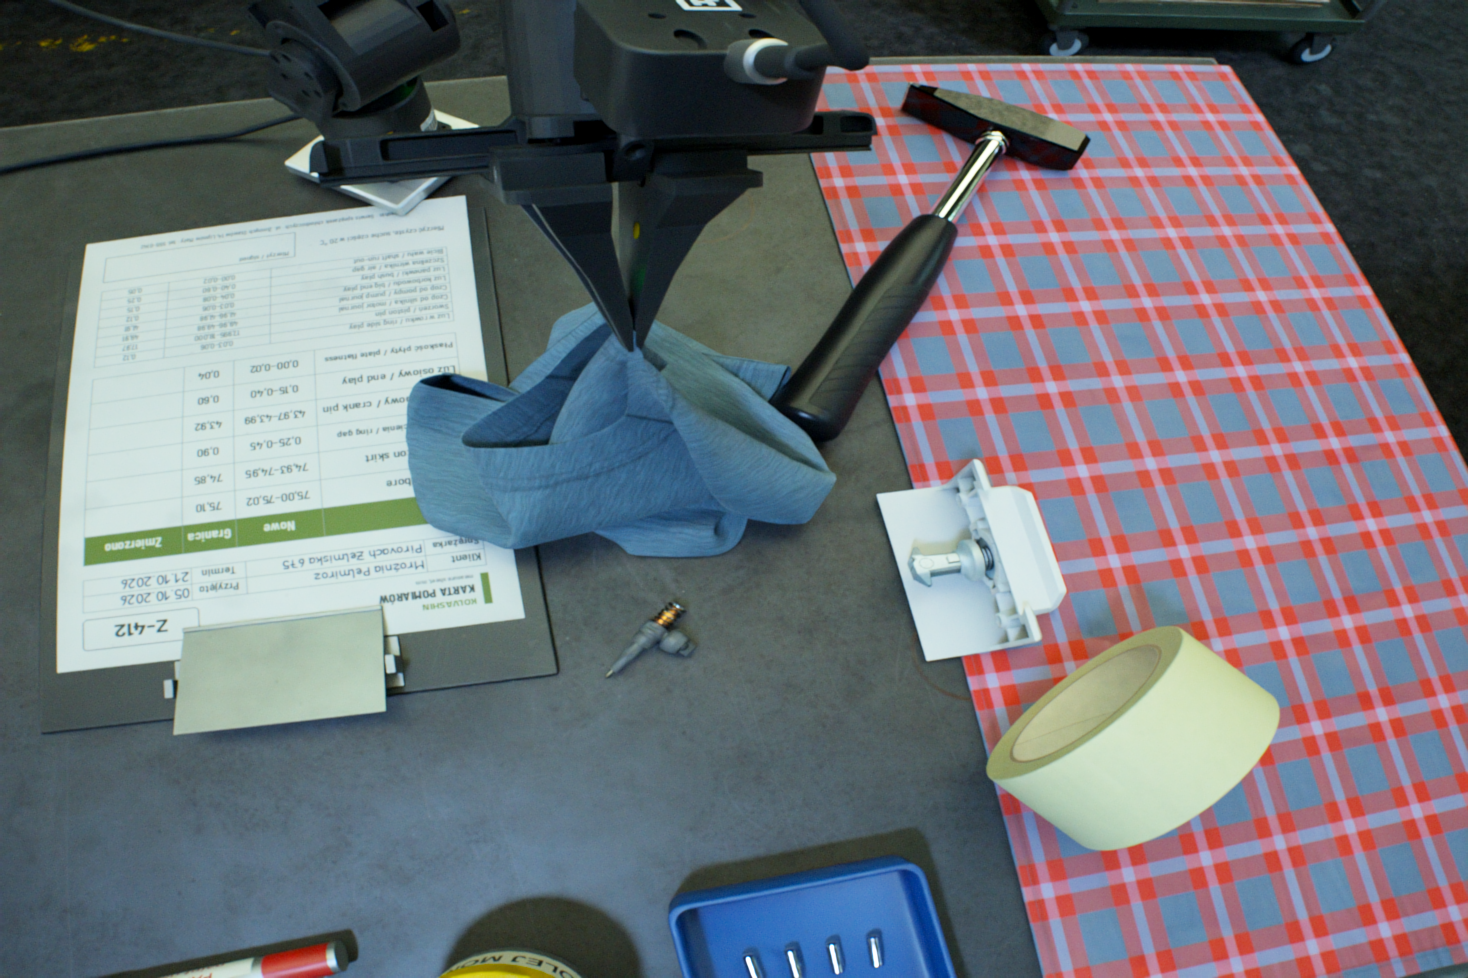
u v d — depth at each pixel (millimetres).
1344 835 386
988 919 367
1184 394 477
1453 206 1686
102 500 413
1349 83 1819
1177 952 362
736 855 373
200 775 370
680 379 442
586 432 363
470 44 1680
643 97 181
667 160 273
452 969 329
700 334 476
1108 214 526
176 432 430
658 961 352
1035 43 1783
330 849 362
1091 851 378
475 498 410
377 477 428
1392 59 1871
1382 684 417
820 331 481
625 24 179
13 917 339
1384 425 479
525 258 489
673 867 369
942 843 380
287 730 381
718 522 428
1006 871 376
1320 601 433
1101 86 574
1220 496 454
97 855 352
